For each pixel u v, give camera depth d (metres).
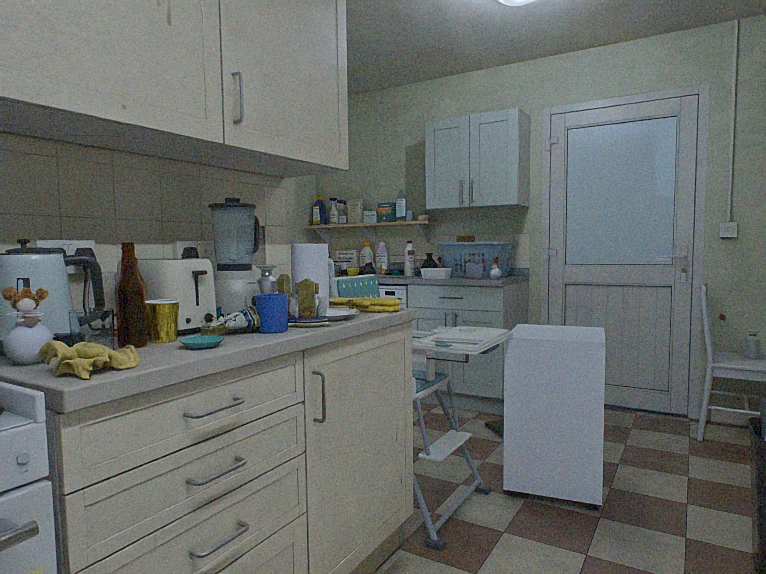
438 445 2.147
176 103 1.292
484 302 3.382
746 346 3.013
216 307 1.505
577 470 2.171
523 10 2.918
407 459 1.840
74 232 1.394
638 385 3.506
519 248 3.833
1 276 1.080
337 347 1.457
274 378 1.245
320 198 4.587
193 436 1.043
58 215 1.358
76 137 1.312
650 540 1.967
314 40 1.743
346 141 1.913
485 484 2.449
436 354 3.597
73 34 1.076
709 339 2.891
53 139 1.349
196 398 1.051
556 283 3.716
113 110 1.151
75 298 1.401
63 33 1.059
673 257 3.278
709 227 3.217
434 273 3.674
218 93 1.399
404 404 1.815
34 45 1.013
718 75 3.137
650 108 3.334
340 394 1.482
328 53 1.810
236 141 1.459
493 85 3.846
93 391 0.848
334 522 1.475
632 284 3.467
